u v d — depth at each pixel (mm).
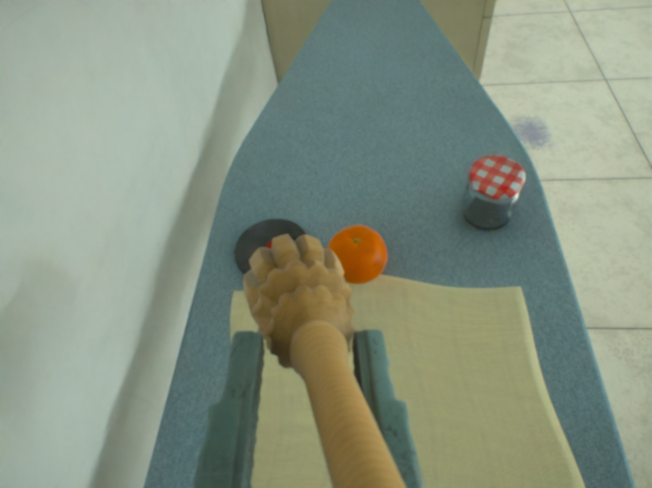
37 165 280
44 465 283
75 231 314
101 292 344
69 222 308
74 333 312
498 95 1899
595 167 1614
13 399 259
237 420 145
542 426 318
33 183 276
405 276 401
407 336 366
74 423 311
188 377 363
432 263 406
